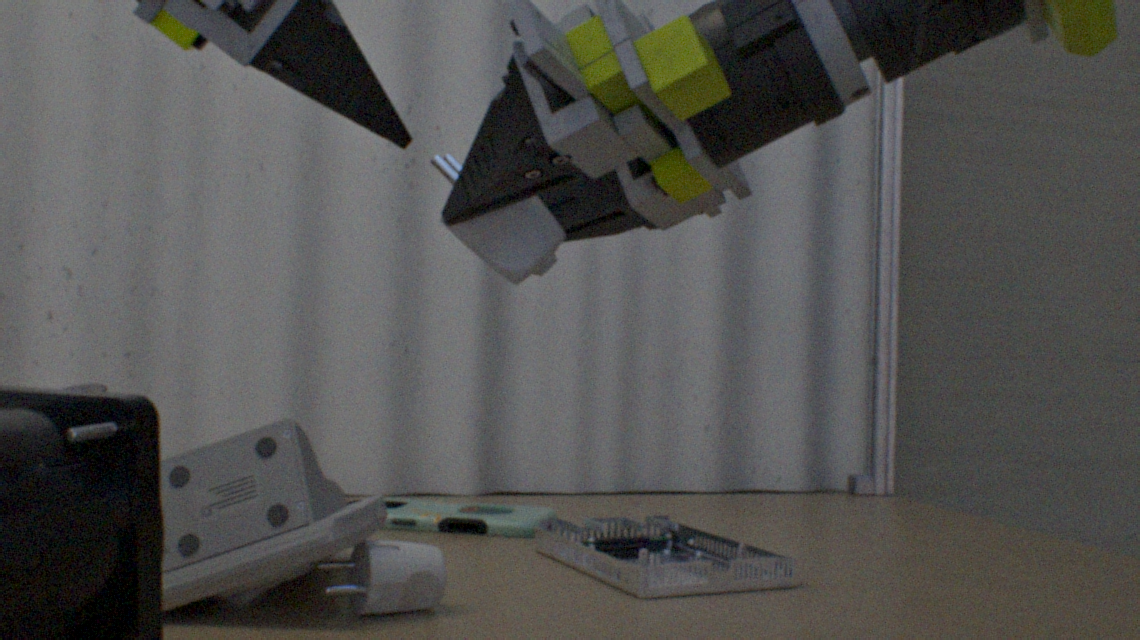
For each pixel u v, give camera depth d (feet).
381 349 3.265
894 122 3.638
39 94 3.109
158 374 3.161
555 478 3.434
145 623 1.461
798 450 3.644
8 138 3.060
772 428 3.659
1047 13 1.310
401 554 1.856
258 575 1.764
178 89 3.181
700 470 3.558
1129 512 4.398
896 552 2.588
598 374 3.481
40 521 1.347
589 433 3.466
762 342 3.668
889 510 3.268
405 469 3.305
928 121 4.186
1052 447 4.309
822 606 2.022
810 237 3.672
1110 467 4.377
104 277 3.094
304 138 3.237
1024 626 1.918
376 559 1.827
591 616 1.897
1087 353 4.357
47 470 1.387
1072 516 4.328
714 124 1.376
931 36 1.320
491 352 3.379
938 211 4.192
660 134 1.374
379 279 3.270
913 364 4.155
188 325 3.187
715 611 1.960
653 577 2.210
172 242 3.173
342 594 1.814
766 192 3.676
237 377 3.189
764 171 3.677
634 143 1.355
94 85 3.093
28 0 3.091
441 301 3.353
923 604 2.063
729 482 3.600
